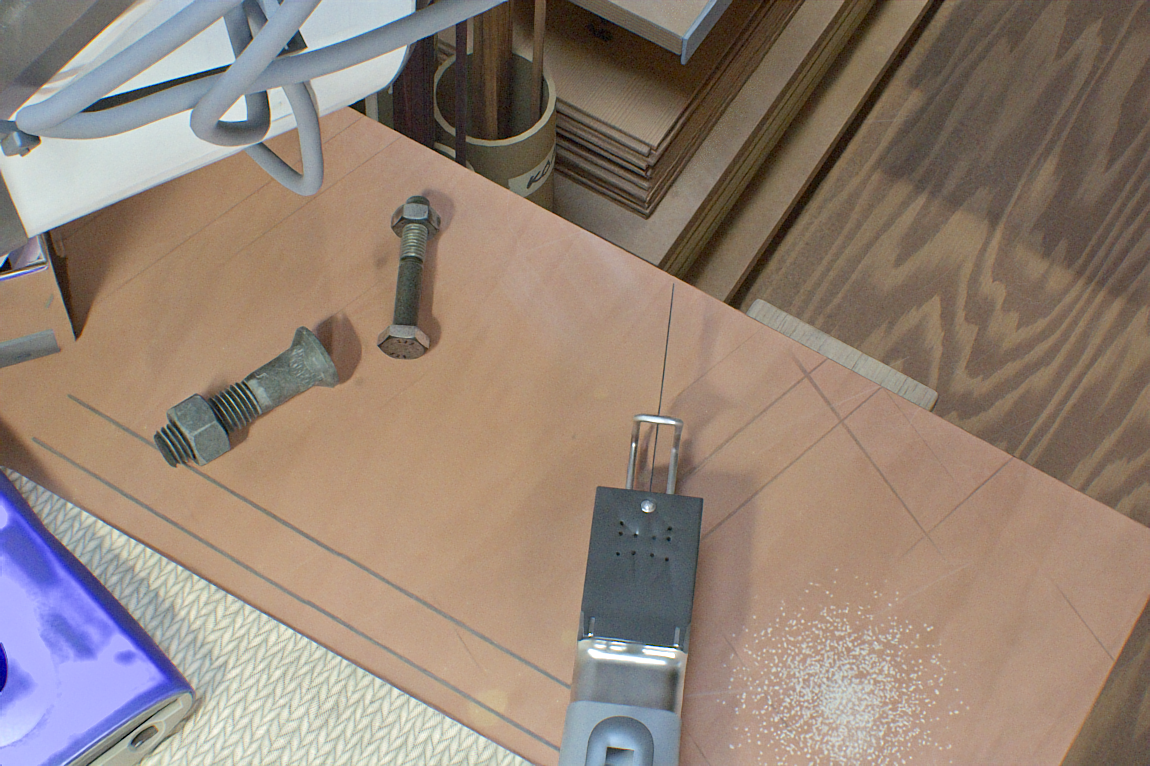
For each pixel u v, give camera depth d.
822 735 0.786
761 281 1.941
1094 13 2.100
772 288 1.938
